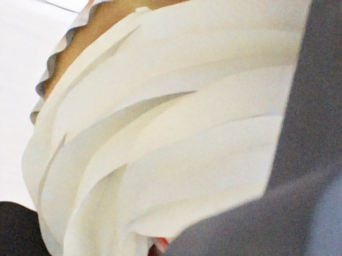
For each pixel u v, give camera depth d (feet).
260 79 0.257
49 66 0.327
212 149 0.253
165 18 0.284
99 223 0.318
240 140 0.252
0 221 0.373
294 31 0.266
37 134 0.322
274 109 0.258
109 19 0.303
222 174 0.249
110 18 0.303
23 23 1.023
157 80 0.276
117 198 0.283
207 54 0.270
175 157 0.255
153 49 0.271
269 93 0.258
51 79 0.331
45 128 0.320
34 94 1.085
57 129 0.312
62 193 0.317
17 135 1.113
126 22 0.296
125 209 0.290
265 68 0.256
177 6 0.281
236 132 0.248
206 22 0.277
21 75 1.063
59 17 1.036
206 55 0.271
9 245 0.366
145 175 0.265
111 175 0.304
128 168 0.263
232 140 0.251
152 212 0.274
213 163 0.255
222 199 0.257
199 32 0.278
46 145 0.327
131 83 0.284
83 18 0.316
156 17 0.286
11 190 1.161
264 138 0.253
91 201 0.310
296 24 0.269
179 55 0.272
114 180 0.305
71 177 0.309
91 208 0.314
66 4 1.047
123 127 0.289
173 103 0.278
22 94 1.080
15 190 1.163
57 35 1.047
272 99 0.258
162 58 0.274
